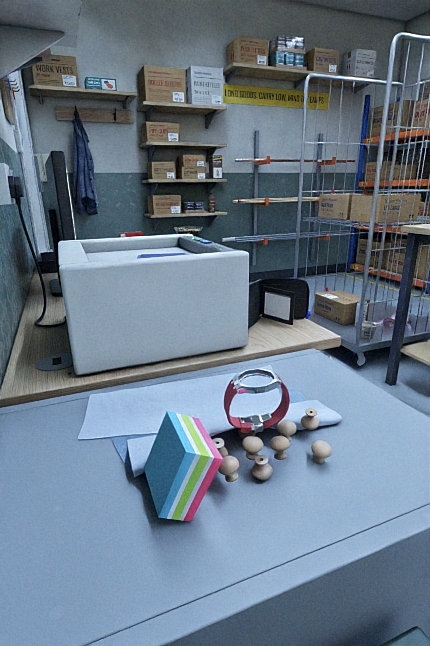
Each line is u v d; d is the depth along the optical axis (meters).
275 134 3.993
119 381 0.671
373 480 0.438
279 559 0.347
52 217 1.176
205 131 3.721
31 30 1.114
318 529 0.377
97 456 0.485
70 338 0.639
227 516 0.393
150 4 3.235
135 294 0.654
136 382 0.670
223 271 0.703
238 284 0.723
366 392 0.626
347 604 0.364
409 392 2.010
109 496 0.421
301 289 0.921
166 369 0.699
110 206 3.609
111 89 3.117
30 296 1.191
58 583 0.329
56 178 0.962
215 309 0.721
